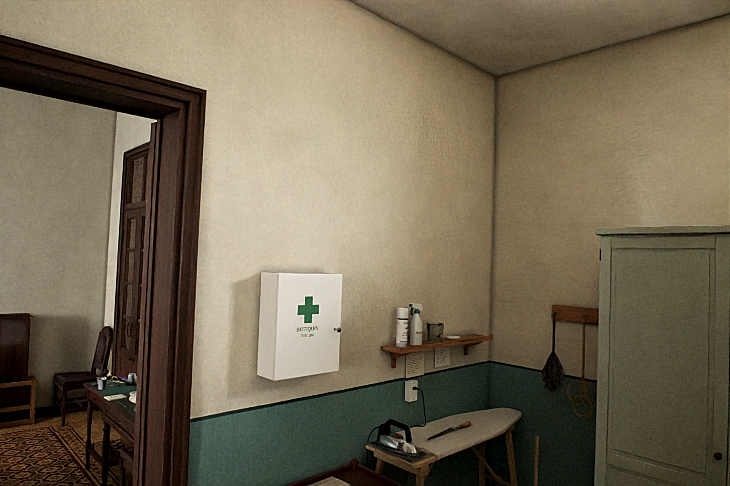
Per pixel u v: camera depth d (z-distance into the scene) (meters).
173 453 1.931
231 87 2.140
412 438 2.666
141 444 2.058
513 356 3.367
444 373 3.145
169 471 1.935
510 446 3.045
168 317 1.948
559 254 3.173
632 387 2.344
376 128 2.745
